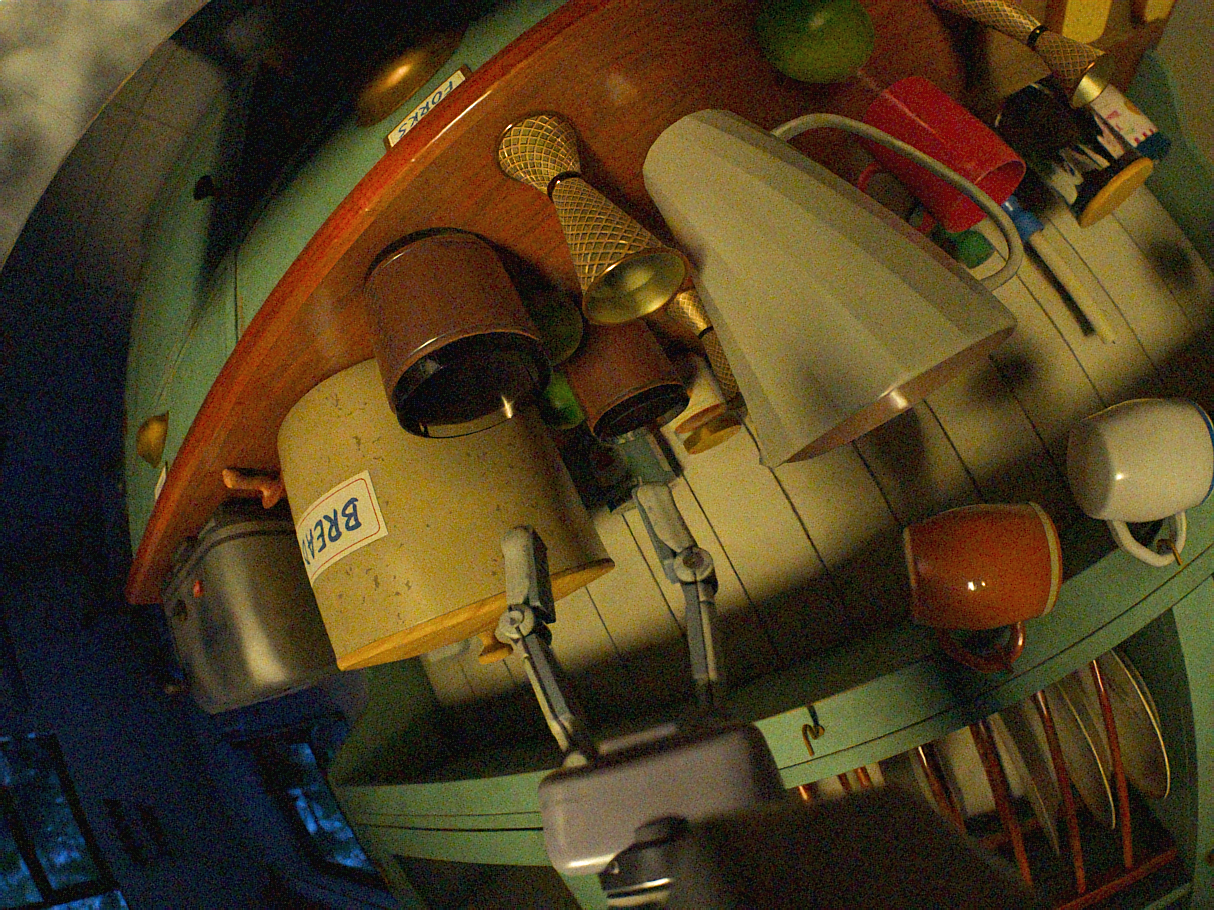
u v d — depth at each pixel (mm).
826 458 533
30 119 60
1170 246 310
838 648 493
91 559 1642
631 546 638
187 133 595
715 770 86
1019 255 151
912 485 485
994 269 441
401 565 260
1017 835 227
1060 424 403
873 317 151
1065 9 124
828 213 170
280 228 288
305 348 265
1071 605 211
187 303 400
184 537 390
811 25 137
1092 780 239
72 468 1139
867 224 164
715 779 85
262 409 294
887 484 499
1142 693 193
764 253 182
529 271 299
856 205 169
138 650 1612
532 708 695
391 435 286
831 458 530
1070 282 348
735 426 498
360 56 413
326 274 222
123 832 1013
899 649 391
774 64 170
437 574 259
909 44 192
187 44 432
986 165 202
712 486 594
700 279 224
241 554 352
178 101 522
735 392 378
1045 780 220
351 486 275
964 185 161
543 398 422
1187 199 258
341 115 272
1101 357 376
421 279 210
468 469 292
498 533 281
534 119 187
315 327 254
